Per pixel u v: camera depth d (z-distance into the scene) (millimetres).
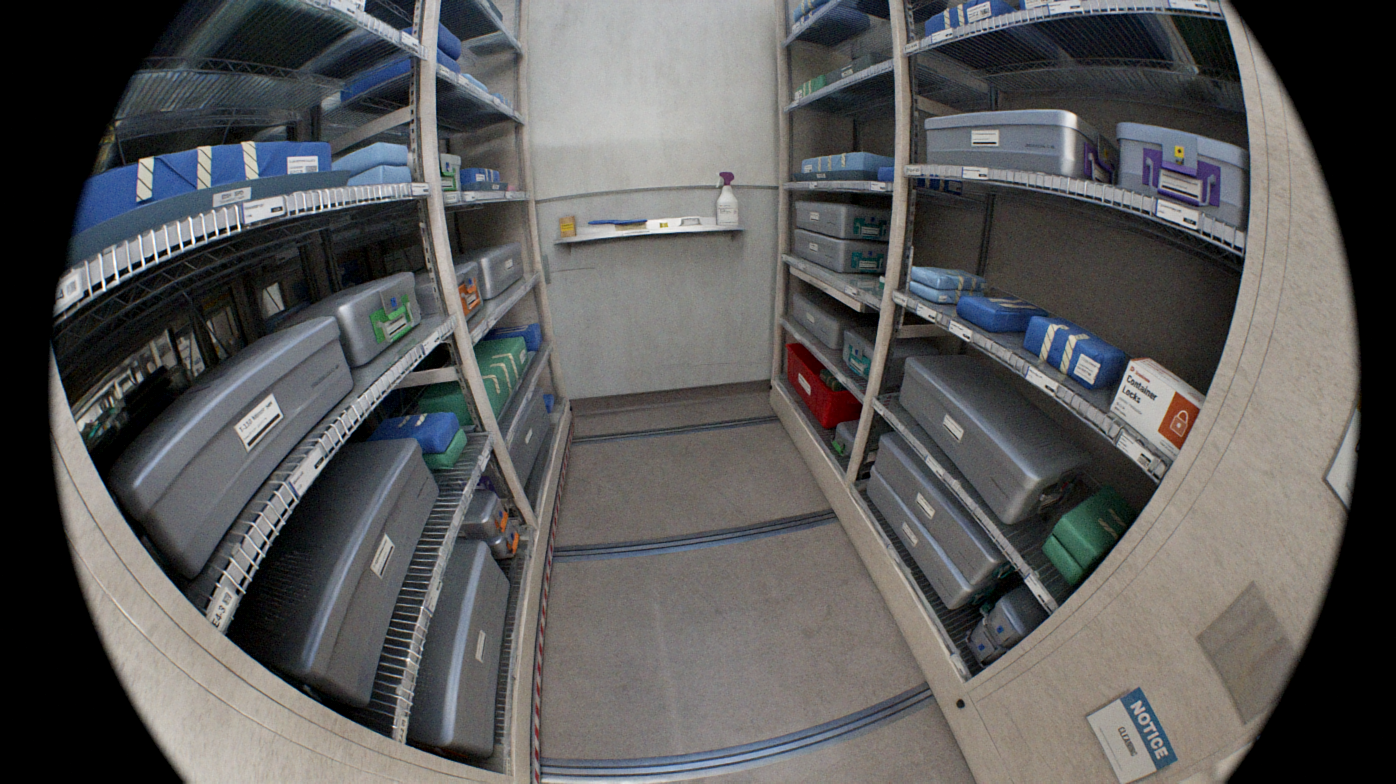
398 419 813
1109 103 347
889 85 884
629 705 796
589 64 1252
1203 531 157
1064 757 234
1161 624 182
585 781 570
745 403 2222
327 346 370
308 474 288
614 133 1457
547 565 1174
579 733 701
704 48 1294
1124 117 326
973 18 387
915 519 970
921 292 866
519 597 905
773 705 791
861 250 1295
